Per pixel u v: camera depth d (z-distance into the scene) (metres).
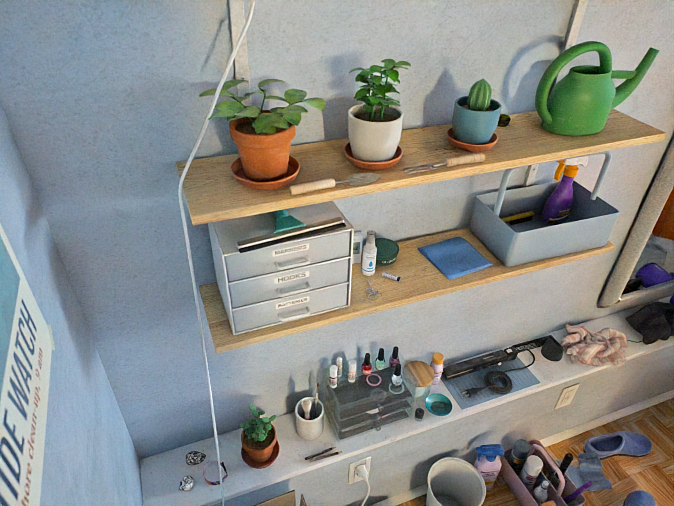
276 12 0.857
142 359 1.193
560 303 1.735
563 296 1.716
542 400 1.734
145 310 1.115
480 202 1.235
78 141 0.861
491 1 0.991
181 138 0.922
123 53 0.809
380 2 0.912
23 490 0.541
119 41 0.797
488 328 1.662
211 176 0.890
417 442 1.578
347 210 1.160
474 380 1.639
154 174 0.943
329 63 0.943
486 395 1.592
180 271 1.089
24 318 0.669
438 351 1.632
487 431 1.717
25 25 0.742
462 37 1.013
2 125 0.768
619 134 1.077
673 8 1.168
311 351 1.401
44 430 0.651
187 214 1.016
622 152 1.396
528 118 1.139
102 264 1.011
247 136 0.799
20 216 0.756
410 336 1.530
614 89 1.038
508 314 1.657
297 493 1.487
